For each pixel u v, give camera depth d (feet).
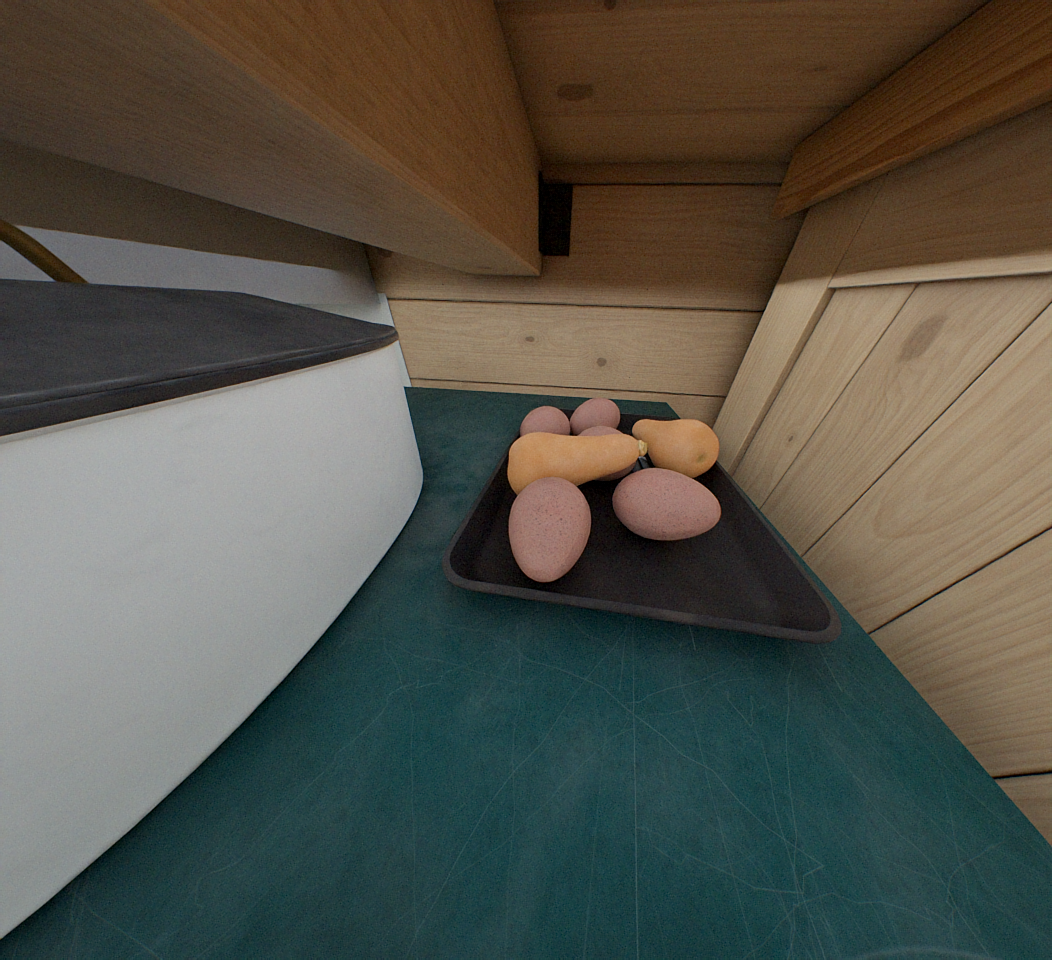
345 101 0.272
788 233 1.375
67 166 0.680
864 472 0.843
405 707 0.402
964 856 0.305
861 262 0.878
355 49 0.278
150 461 0.244
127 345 0.253
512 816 0.319
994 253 0.593
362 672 0.438
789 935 0.263
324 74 0.249
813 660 0.473
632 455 0.661
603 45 0.706
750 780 0.350
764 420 1.304
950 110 0.619
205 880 0.279
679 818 0.322
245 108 0.243
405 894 0.275
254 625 0.355
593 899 0.276
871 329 0.860
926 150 0.678
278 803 0.322
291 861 0.290
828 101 0.866
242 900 0.270
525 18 0.646
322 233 1.346
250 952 0.249
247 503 0.325
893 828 0.320
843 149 0.879
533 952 0.253
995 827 0.323
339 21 0.259
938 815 0.330
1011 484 0.562
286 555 0.381
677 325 1.670
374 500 0.558
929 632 0.665
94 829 0.265
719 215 1.364
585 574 0.605
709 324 1.648
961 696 0.605
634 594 0.566
